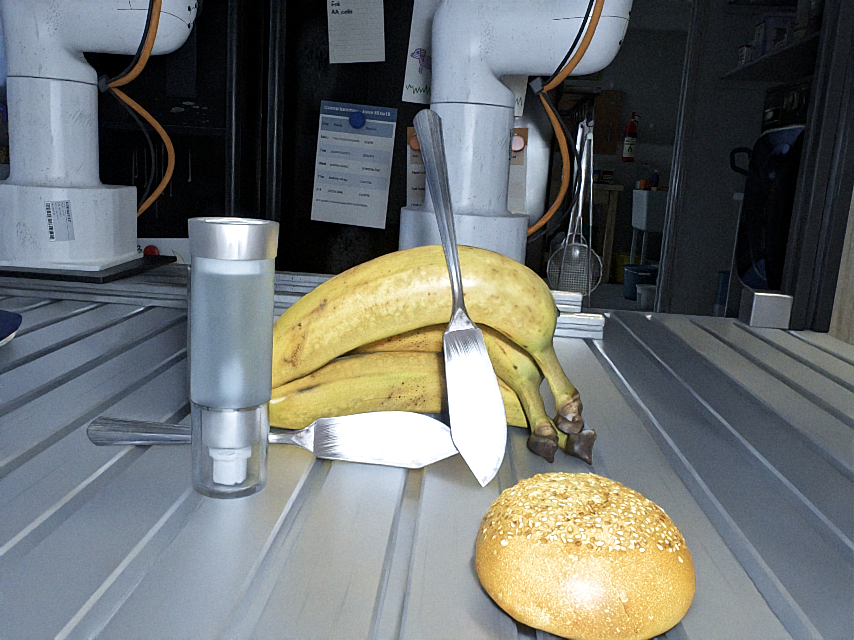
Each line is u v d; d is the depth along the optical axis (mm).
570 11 642
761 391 539
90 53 1404
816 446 437
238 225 289
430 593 254
